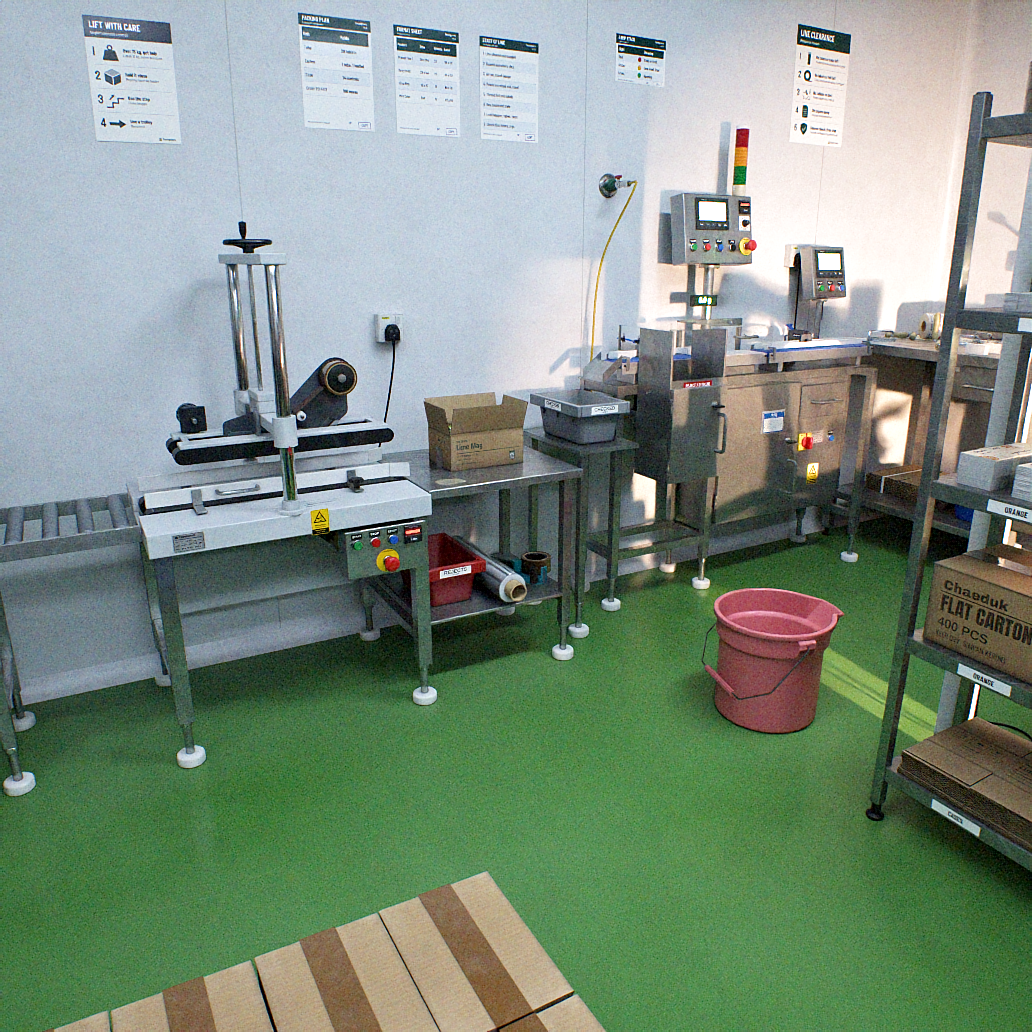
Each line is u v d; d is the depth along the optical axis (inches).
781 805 75.46
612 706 92.30
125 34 81.11
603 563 130.08
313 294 97.41
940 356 61.26
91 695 93.98
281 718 89.69
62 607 92.97
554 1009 38.09
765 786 78.22
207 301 91.91
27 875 66.18
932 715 90.09
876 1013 54.14
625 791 77.60
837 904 63.67
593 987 56.47
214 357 93.88
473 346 109.34
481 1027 37.18
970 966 57.66
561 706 92.31
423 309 104.58
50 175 81.40
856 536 147.79
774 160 125.45
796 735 86.55
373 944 41.75
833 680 97.75
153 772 80.02
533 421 116.97
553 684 97.03
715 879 66.45
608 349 119.89
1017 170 135.51
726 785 78.41
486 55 99.55
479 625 112.41
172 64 83.86
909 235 144.58
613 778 79.55
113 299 87.24
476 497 115.76
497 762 82.08
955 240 58.78
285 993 38.82
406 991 39.02
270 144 90.65
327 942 41.81
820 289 127.93
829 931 61.07
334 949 41.38
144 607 97.50
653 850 69.80
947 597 65.10
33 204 81.36
